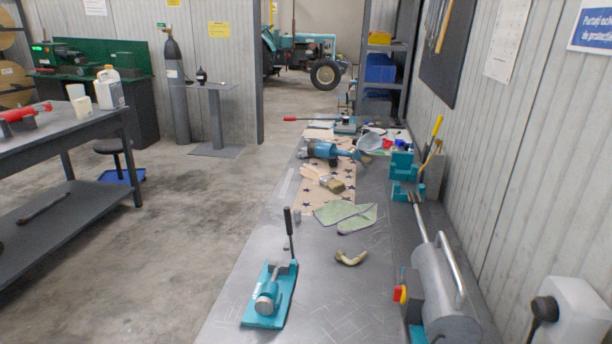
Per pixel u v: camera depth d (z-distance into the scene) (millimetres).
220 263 2294
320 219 1218
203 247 2445
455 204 1260
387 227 1190
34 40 4303
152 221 2727
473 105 1165
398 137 2130
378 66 2558
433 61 1790
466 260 1039
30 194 3053
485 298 935
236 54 4025
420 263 823
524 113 812
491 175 968
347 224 1188
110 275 2151
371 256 1040
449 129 1427
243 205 3011
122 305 1935
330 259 1020
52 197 2627
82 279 2110
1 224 2276
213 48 4034
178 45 3936
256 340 755
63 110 2426
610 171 529
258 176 3573
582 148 598
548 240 672
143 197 3077
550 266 659
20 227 2252
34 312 1868
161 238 2525
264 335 767
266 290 811
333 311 838
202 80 3831
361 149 1884
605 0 567
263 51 7707
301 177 1542
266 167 3796
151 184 3317
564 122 655
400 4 3413
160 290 2050
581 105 611
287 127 5223
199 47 4052
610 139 535
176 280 2132
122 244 2443
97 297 1982
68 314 1864
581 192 590
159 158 3921
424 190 1290
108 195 2687
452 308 668
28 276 2117
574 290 509
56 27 4194
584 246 571
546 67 735
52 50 3853
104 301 1957
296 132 5009
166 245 2451
